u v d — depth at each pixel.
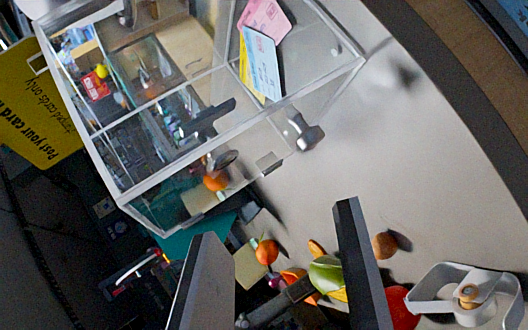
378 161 0.291
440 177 0.232
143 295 7.608
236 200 0.715
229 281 0.111
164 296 7.703
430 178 0.243
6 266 2.745
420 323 0.382
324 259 0.481
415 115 0.223
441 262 0.276
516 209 0.181
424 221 0.276
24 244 3.473
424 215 0.272
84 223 6.996
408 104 0.223
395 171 0.277
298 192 0.499
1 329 2.019
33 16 0.477
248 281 1.069
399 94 0.225
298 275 0.704
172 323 0.080
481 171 0.194
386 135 0.262
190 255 0.102
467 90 0.198
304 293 0.574
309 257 0.640
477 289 0.211
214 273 0.102
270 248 0.775
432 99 0.201
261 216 0.784
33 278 3.198
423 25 0.209
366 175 0.320
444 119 0.201
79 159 8.340
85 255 5.690
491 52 0.219
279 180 0.541
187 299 0.086
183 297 0.087
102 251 7.072
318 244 0.545
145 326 6.390
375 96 0.248
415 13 0.212
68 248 5.012
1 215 3.246
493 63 0.215
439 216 0.255
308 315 4.542
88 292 4.659
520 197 0.180
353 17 0.219
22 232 3.603
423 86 0.202
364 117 0.274
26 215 4.028
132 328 5.487
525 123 0.203
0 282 2.456
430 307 0.250
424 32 0.207
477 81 0.203
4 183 3.660
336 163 0.357
